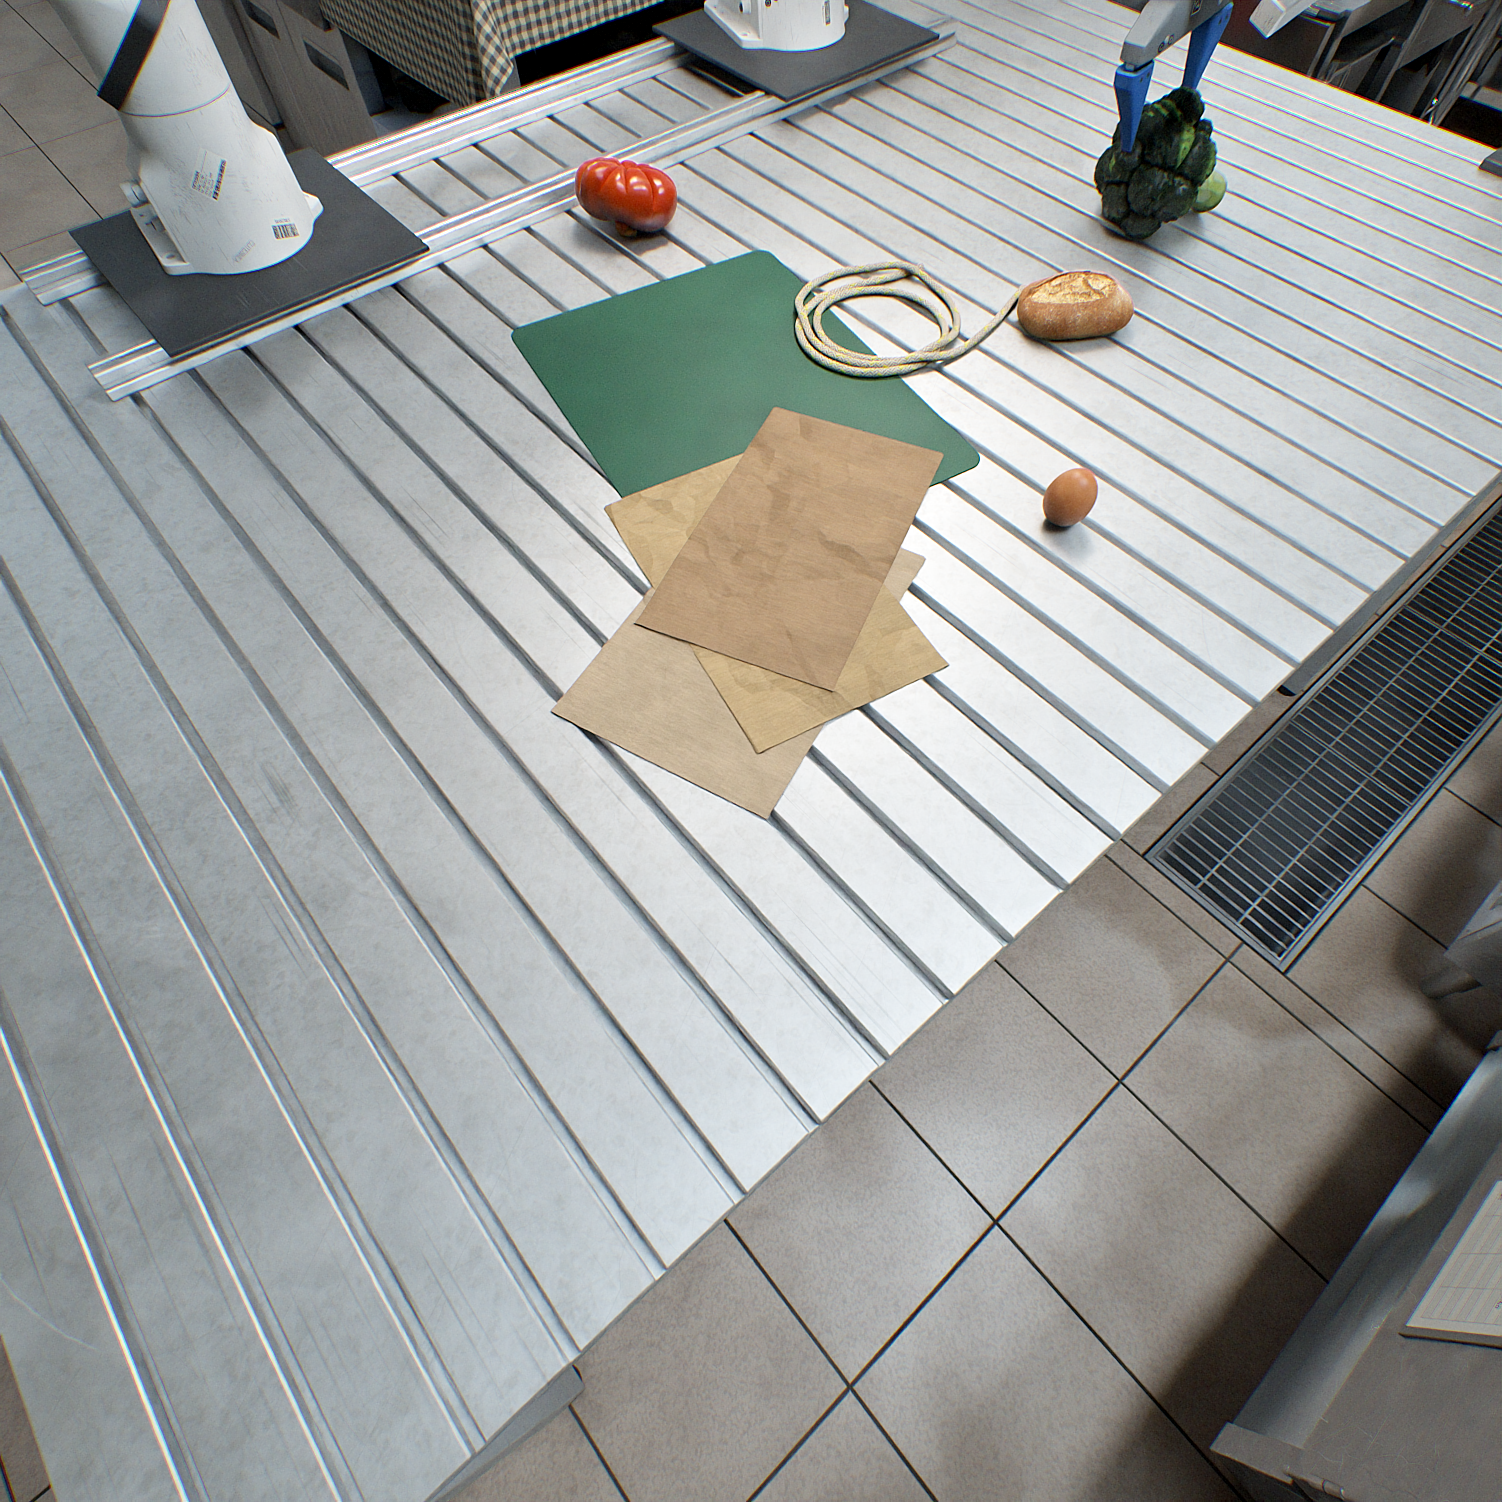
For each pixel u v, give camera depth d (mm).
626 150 1062
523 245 1006
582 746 655
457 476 807
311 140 2593
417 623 717
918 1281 1257
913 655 696
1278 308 938
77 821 624
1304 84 1207
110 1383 455
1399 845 1610
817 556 749
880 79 1220
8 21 3502
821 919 584
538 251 999
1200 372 882
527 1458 1155
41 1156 511
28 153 2952
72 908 602
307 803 631
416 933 580
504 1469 1149
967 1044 1428
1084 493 726
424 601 729
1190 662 705
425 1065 536
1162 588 734
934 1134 1358
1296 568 745
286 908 589
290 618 720
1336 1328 1042
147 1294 475
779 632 706
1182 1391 1190
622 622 717
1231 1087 1392
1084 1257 1272
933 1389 1192
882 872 601
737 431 836
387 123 2080
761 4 1150
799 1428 1170
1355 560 749
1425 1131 1358
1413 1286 949
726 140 1124
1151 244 1003
